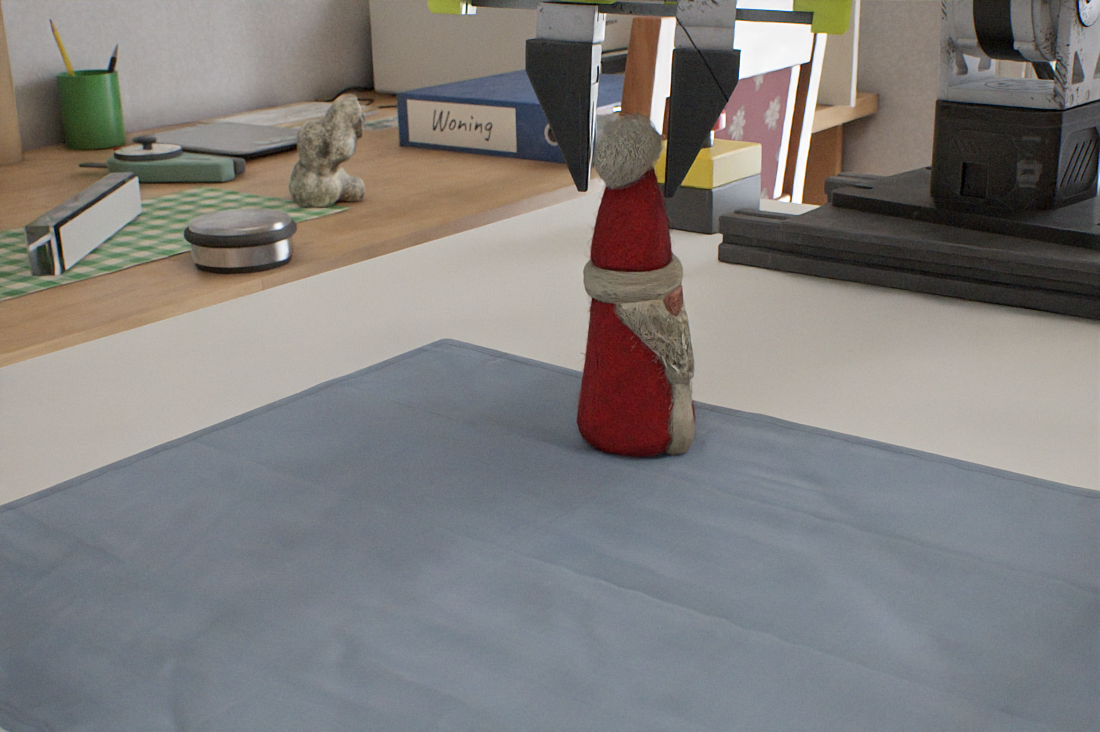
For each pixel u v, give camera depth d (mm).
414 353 718
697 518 520
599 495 542
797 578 472
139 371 703
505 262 897
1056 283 758
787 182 1678
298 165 1501
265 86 2233
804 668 417
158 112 2073
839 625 441
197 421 633
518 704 402
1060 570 470
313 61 2309
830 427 607
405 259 911
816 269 841
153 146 1699
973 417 614
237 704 406
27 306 1148
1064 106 778
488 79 1944
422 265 895
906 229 801
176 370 703
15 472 581
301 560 494
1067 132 789
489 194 1540
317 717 399
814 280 837
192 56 2106
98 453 599
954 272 793
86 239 1293
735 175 966
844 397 642
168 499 548
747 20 544
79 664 430
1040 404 627
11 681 421
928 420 612
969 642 428
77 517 534
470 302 809
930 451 578
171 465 581
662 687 409
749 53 1480
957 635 433
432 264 896
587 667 421
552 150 1709
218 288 1188
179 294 1172
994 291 776
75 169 1751
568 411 631
